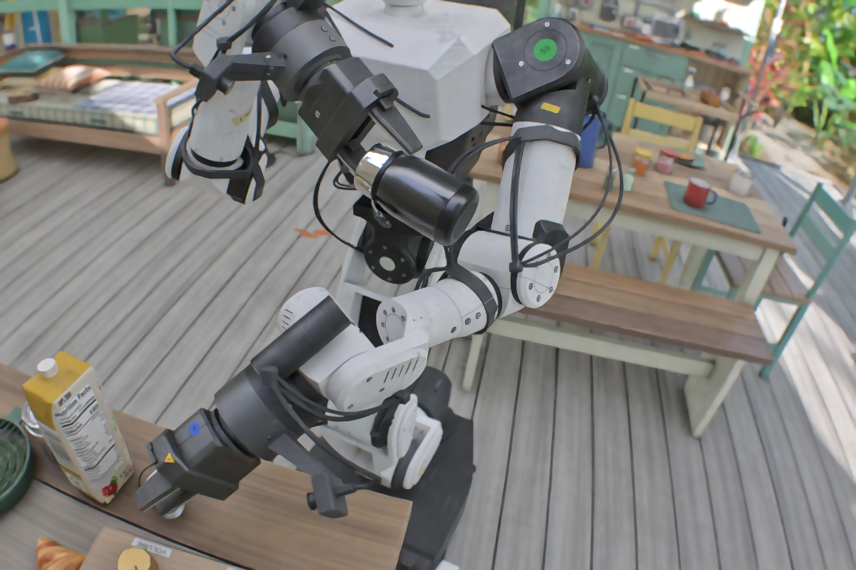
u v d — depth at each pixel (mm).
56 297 2105
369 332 1046
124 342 1962
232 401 489
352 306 996
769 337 2525
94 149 3364
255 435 484
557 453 1819
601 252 2666
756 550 1532
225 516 601
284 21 517
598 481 1736
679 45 4568
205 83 468
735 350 1659
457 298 616
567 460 1798
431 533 1344
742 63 4518
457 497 1445
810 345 2511
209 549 562
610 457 1824
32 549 503
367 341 529
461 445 1595
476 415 1923
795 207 4116
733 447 1910
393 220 897
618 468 1787
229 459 497
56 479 587
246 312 2211
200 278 2354
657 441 1903
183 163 687
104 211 2719
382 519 632
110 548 418
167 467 456
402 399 551
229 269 2435
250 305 2250
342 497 476
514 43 656
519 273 633
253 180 716
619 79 4491
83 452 515
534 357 2211
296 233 2752
